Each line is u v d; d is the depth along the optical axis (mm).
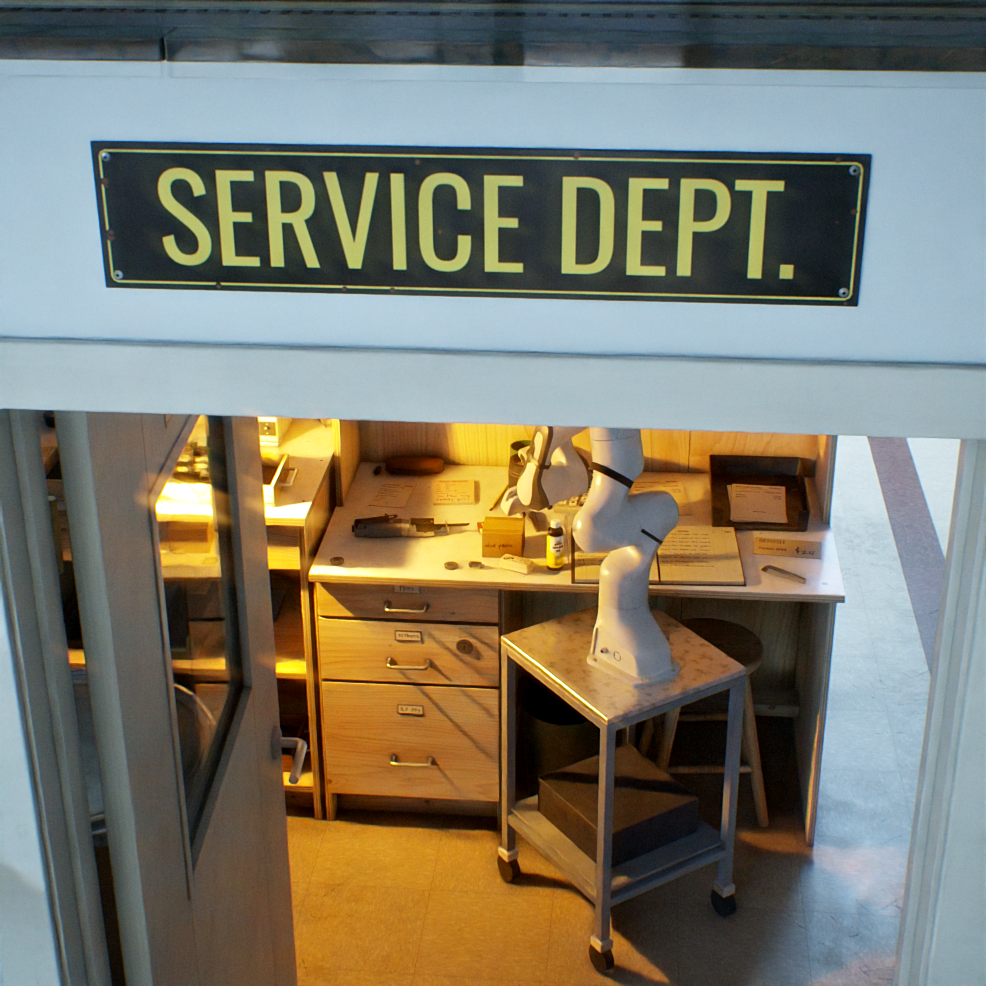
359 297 1581
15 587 1758
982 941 1808
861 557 5776
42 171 1558
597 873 3818
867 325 1546
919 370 1541
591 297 1555
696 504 4418
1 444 1706
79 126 1537
